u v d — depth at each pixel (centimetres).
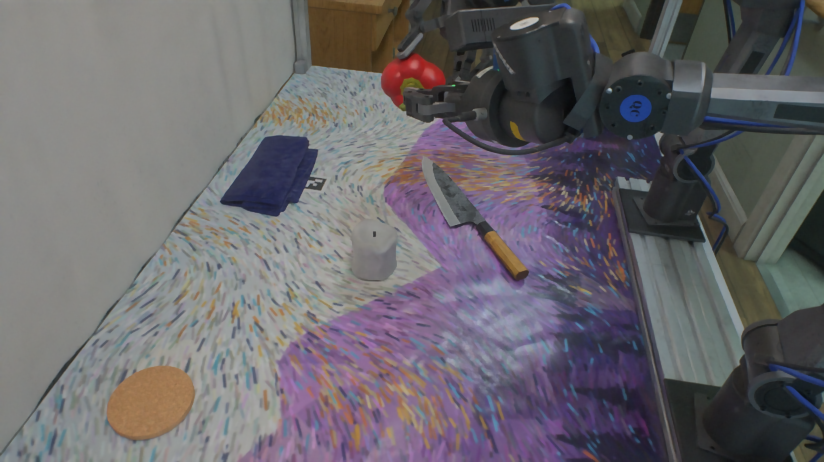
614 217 104.5
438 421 69.7
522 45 44.2
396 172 112.0
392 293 86.2
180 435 66.3
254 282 86.4
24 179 61.6
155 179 87.6
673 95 42.3
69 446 64.5
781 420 58.8
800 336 54.4
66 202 68.9
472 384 74.2
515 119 49.7
